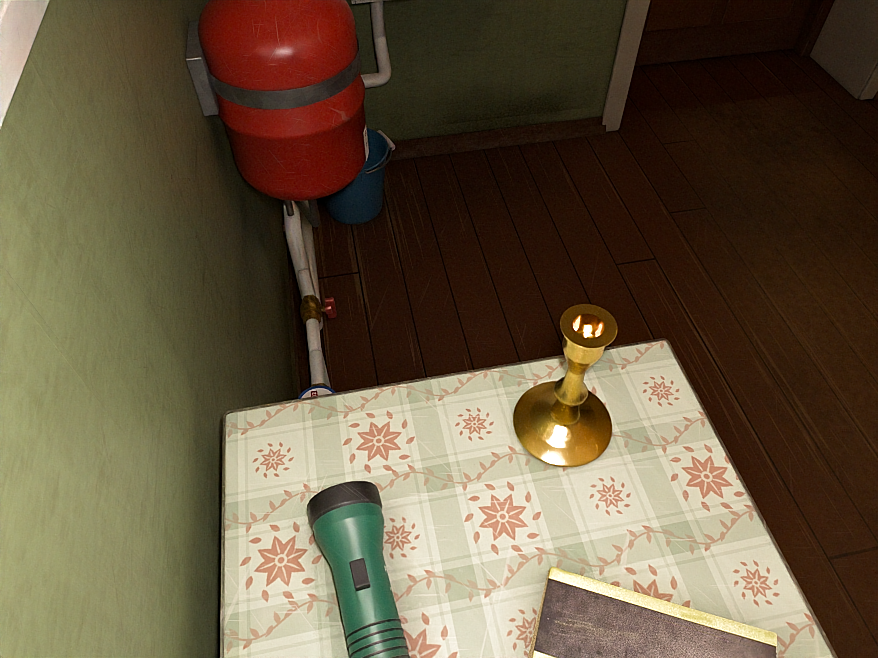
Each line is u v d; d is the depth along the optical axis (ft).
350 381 5.045
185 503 1.716
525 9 5.907
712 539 1.715
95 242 1.383
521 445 1.890
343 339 5.304
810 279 5.714
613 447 1.886
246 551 1.697
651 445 1.890
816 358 5.174
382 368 5.122
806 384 5.019
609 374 2.047
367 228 6.138
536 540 1.714
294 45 2.534
